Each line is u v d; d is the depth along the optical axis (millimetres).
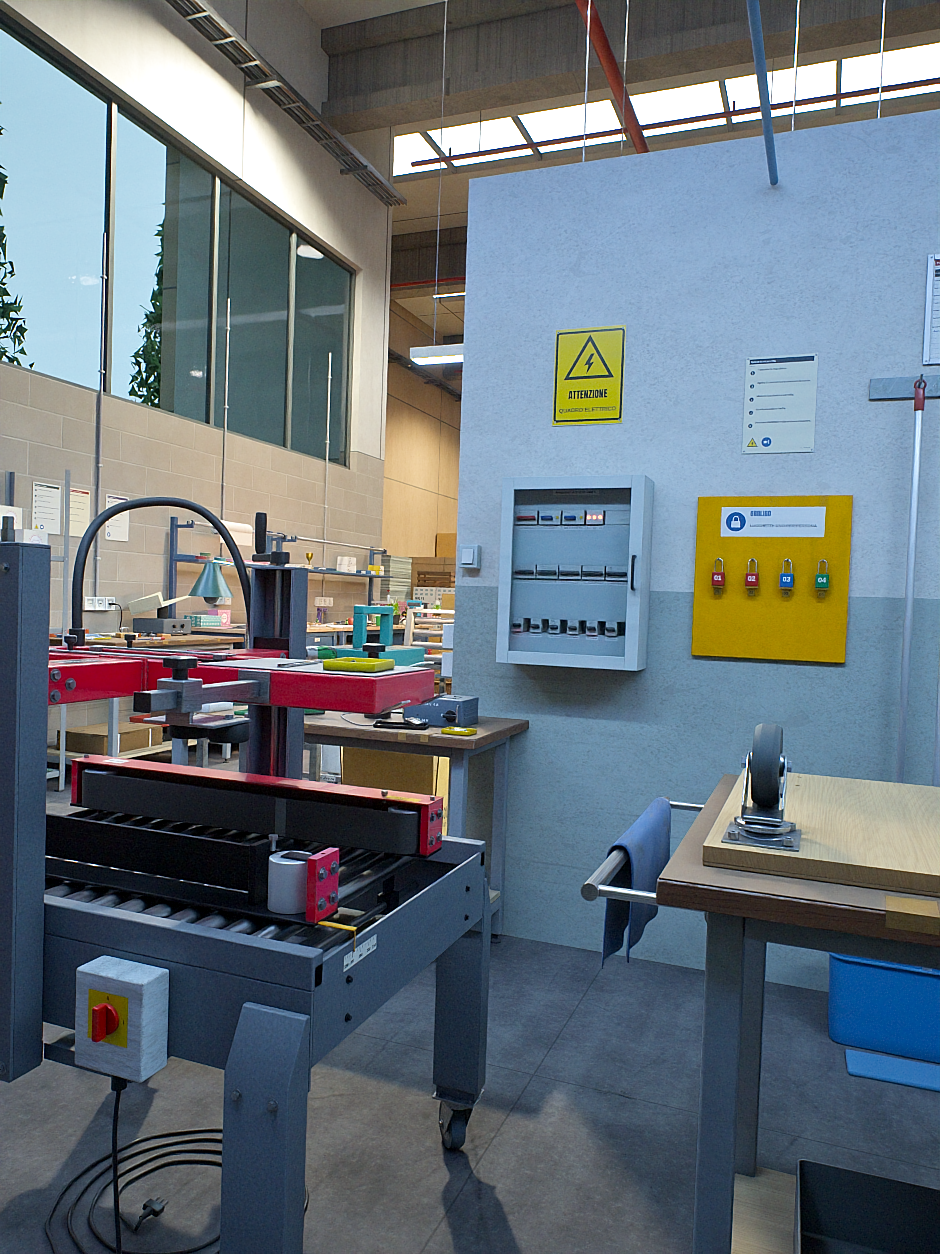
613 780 2980
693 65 7163
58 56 5514
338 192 8486
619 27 7250
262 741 2064
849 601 2707
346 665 1460
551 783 3058
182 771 1898
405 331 15786
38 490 5423
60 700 1390
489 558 3126
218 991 1253
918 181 2619
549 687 3055
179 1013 1278
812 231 2726
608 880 1135
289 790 1852
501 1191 1764
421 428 16578
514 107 9250
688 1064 2282
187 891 1429
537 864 3082
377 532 9527
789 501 2747
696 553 2851
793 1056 2342
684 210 2863
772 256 2769
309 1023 1197
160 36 6212
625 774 2965
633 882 1239
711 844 1042
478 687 3149
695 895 973
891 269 2650
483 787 3149
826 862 989
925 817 1223
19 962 1326
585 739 3012
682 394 2876
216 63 6773
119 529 6057
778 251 2763
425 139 9973
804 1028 2503
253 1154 1177
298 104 7401
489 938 1855
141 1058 1237
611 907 1301
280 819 1775
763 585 2779
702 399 2854
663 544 2906
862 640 2696
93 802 1948
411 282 12048
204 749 3841
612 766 2981
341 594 8878
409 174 10962
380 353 9410
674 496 2891
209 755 6392
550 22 7457
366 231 9017
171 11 6301
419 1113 2022
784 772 1084
